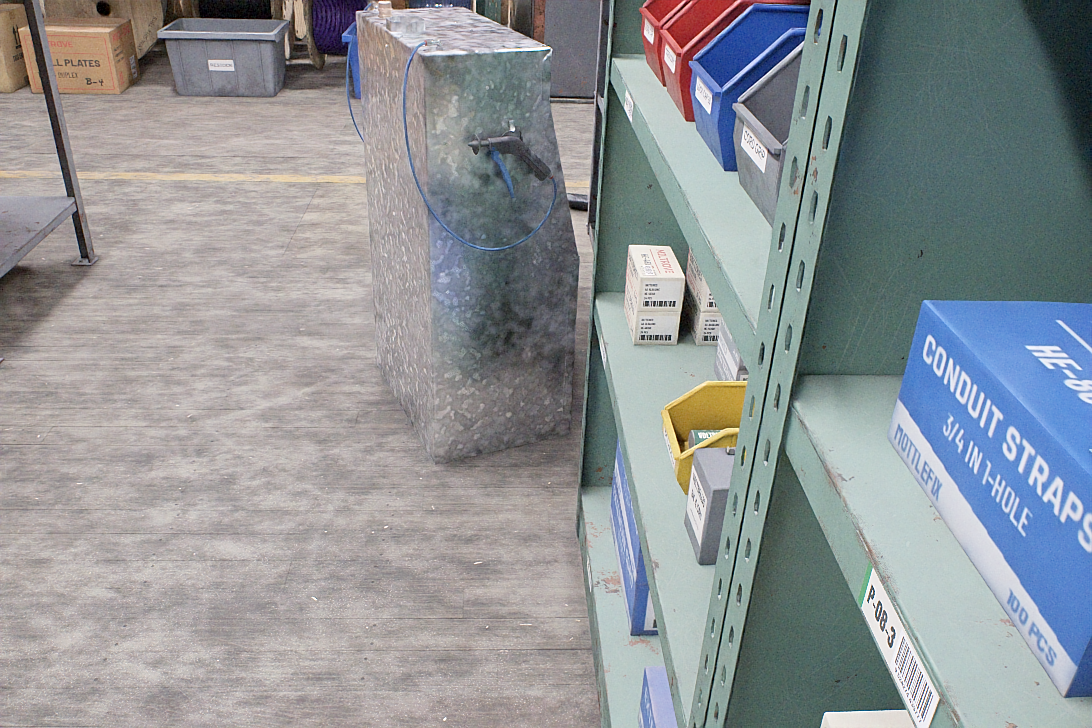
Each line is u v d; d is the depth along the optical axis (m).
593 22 4.425
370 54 1.820
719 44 0.938
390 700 1.399
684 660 0.839
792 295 0.502
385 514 1.783
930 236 0.496
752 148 0.749
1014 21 0.442
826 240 0.495
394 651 1.485
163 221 3.062
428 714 1.379
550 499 1.841
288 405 2.109
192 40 4.347
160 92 4.547
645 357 1.330
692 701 0.739
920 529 0.415
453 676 1.445
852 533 0.424
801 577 0.617
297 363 2.276
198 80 4.453
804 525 0.595
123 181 3.394
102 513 1.756
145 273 2.703
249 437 1.993
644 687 1.212
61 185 3.336
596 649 1.437
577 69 4.533
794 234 0.505
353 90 4.700
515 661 1.476
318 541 1.709
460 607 1.575
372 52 1.803
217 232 2.994
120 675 1.422
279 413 2.079
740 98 0.792
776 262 0.531
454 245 1.705
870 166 0.475
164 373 2.213
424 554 1.688
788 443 0.517
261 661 1.457
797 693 0.675
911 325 0.524
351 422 2.057
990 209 0.490
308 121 4.168
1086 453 0.330
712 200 0.791
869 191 0.482
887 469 0.455
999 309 0.434
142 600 1.562
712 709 0.672
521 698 1.411
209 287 2.634
